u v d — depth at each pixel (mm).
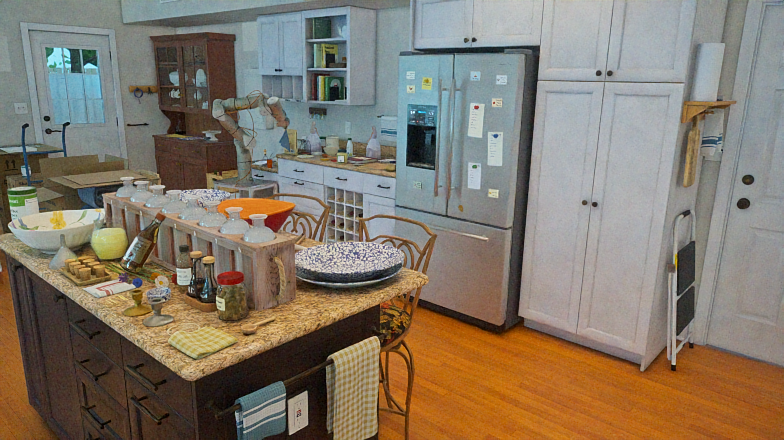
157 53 6762
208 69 6070
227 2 5092
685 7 2681
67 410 2173
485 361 3234
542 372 3123
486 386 2968
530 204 3421
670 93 2791
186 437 1448
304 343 1616
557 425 2642
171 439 1534
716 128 3009
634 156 2966
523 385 2985
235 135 4823
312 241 2348
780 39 2973
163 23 6468
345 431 1710
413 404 2790
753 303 3278
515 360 3252
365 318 1804
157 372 1501
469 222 3527
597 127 3064
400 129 3766
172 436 1525
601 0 2940
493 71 3220
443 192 3616
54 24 6017
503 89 3198
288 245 1674
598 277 3218
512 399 2851
